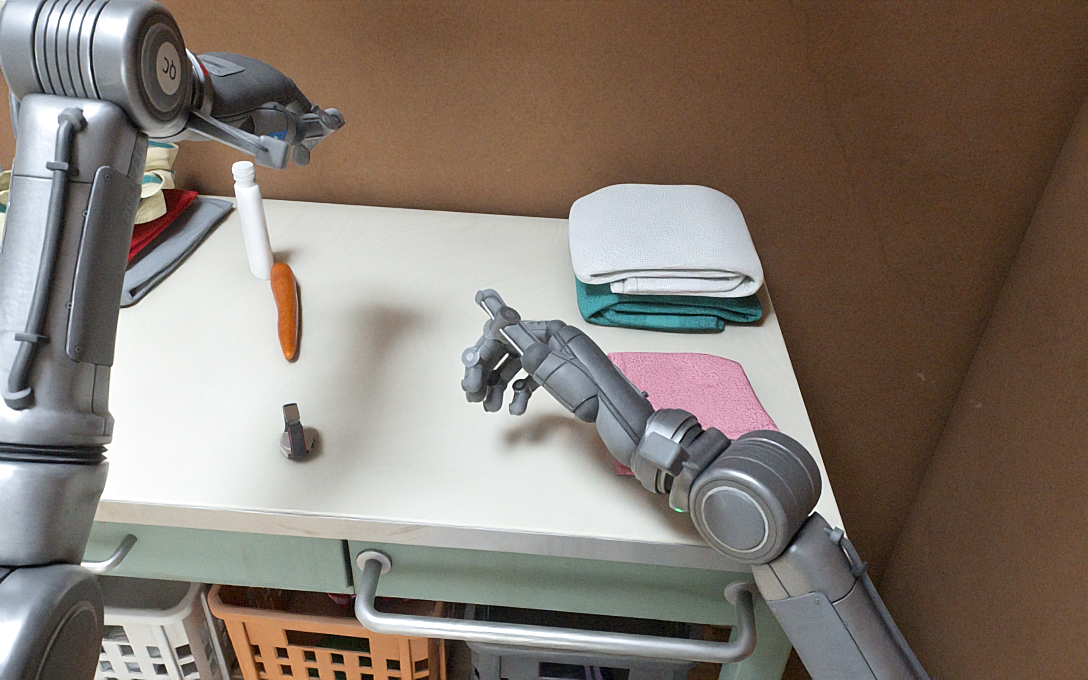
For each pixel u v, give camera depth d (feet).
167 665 3.067
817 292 3.856
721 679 2.764
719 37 3.241
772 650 2.479
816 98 3.346
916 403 4.176
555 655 2.820
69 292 1.404
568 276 3.258
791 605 1.810
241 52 3.424
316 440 2.412
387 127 3.558
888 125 3.386
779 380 2.726
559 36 3.285
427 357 2.772
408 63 3.394
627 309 2.920
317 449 2.380
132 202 1.534
